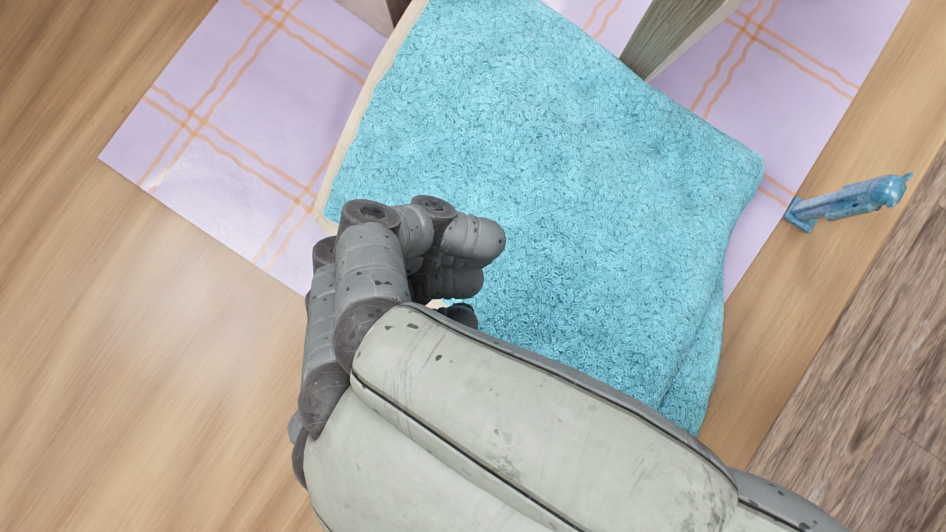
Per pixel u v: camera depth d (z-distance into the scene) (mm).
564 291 231
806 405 1043
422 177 232
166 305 276
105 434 271
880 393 1050
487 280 234
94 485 270
